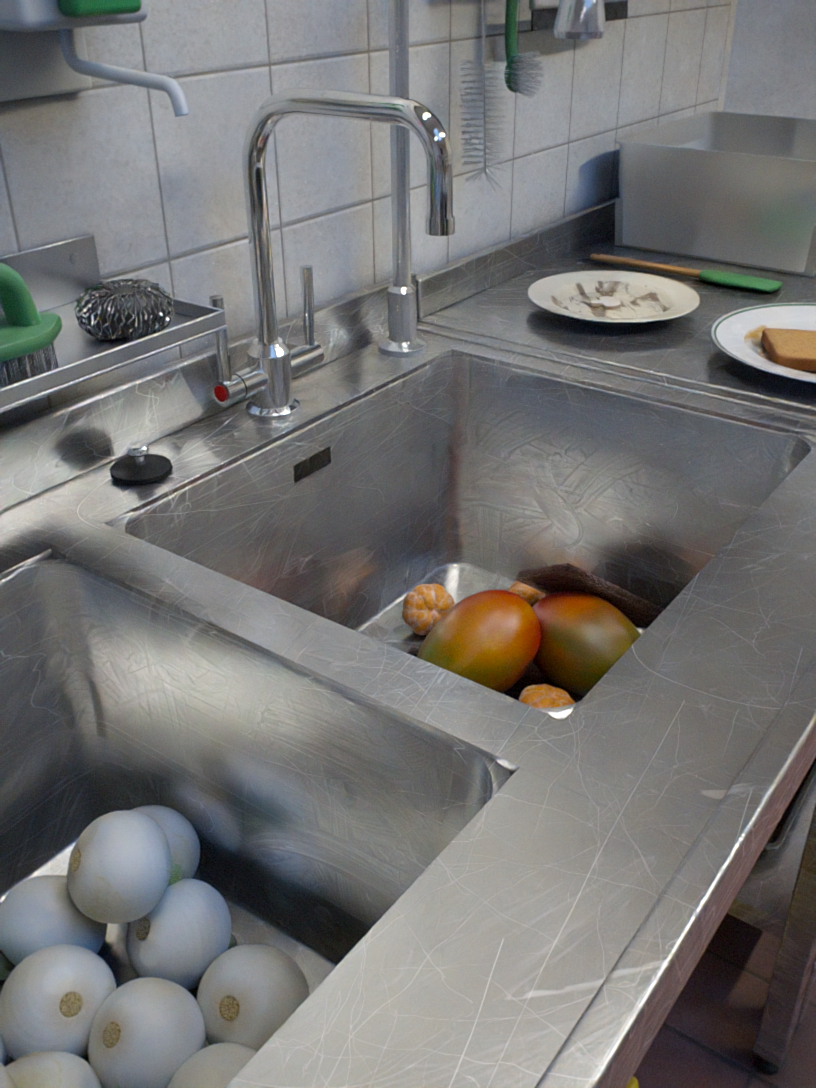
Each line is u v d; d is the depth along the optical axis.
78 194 0.850
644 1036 0.470
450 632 1.009
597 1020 0.448
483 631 0.999
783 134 1.677
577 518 1.181
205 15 0.901
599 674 1.023
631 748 0.603
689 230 1.485
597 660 1.023
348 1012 0.456
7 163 0.792
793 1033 1.356
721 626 0.709
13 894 0.774
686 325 1.244
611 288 1.348
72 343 0.783
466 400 1.202
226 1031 0.700
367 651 0.686
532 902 0.507
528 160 1.398
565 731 0.616
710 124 1.732
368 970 0.475
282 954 0.735
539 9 1.219
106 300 0.769
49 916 0.757
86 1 0.683
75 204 0.851
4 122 0.780
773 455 1.010
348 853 0.730
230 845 0.827
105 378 0.927
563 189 1.499
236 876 0.843
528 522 1.226
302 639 0.699
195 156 0.937
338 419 1.051
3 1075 0.613
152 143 0.895
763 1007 1.463
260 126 0.886
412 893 0.513
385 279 1.206
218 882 0.866
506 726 0.621
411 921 0.498
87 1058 0.739
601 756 0.597
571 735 0.613
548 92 1.390
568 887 0.515
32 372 0.715
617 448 1.112
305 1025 0.451
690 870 0.519
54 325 0.714
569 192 1.515
